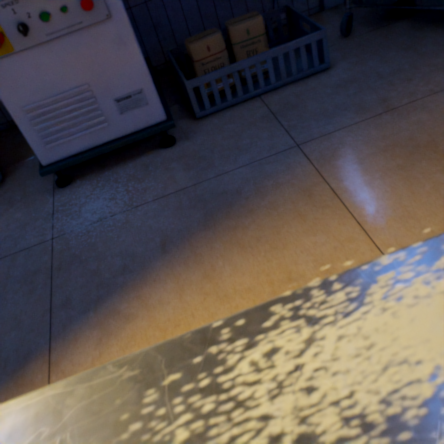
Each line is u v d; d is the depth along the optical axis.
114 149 1.760
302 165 1.542
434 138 1.468
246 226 1.401
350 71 1.900
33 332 1.315
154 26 2.256
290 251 1.284
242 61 1.833
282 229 1.353
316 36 1.853
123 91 1.653
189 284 1.293
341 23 2.087
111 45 1.548
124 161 1.851
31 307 1.390
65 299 1.377
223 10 2.291
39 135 1.668
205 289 1.265
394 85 1.743
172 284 1.310
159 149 1.848
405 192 1.332
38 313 1.364
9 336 1.328
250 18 1.870
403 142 1.493
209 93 1.977
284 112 1.806
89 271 1.438
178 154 1.786
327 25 2.273
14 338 1.317
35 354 1.255
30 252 1.584
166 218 1.527
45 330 1.309
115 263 1.434
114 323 1.262
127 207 1.626
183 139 1.856
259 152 1.658
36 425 0.116
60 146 1.719
